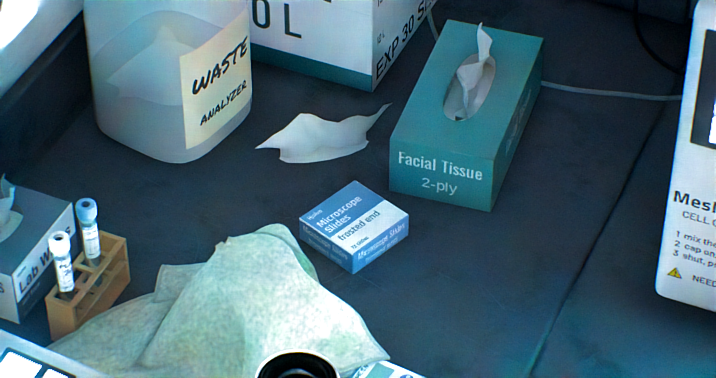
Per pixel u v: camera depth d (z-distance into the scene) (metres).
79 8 2.141
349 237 1.954
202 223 2.014
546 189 2.054
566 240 1.993
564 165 2.084
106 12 2.161
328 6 2.125
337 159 2.092
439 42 2.129
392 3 2.159
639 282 1.944
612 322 1.901
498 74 2.085
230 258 1.823
